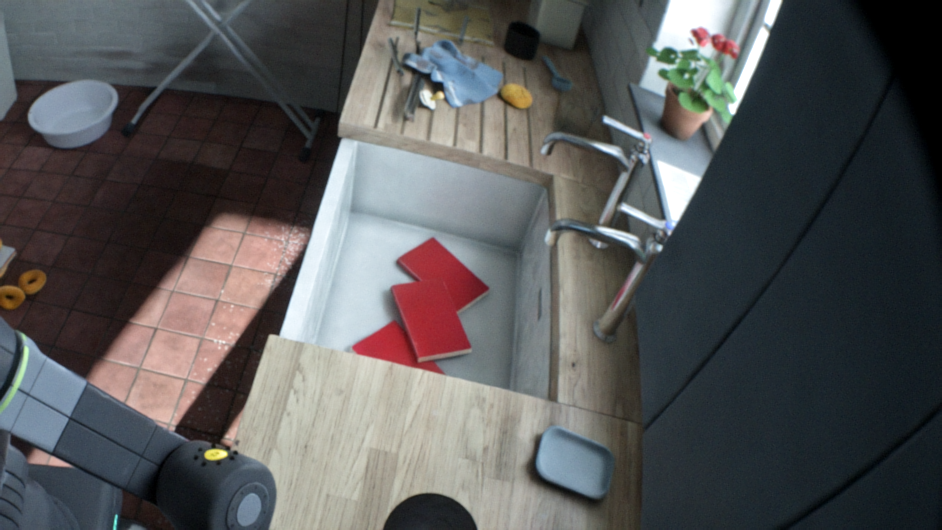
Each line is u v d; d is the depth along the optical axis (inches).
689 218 11.07
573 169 47.78
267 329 83.18
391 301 52.78
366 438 35.78
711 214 10.02
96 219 93.69
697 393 9.86
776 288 7.46
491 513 33.37
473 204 52.83
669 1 35.63
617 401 36.71
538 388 41.39
